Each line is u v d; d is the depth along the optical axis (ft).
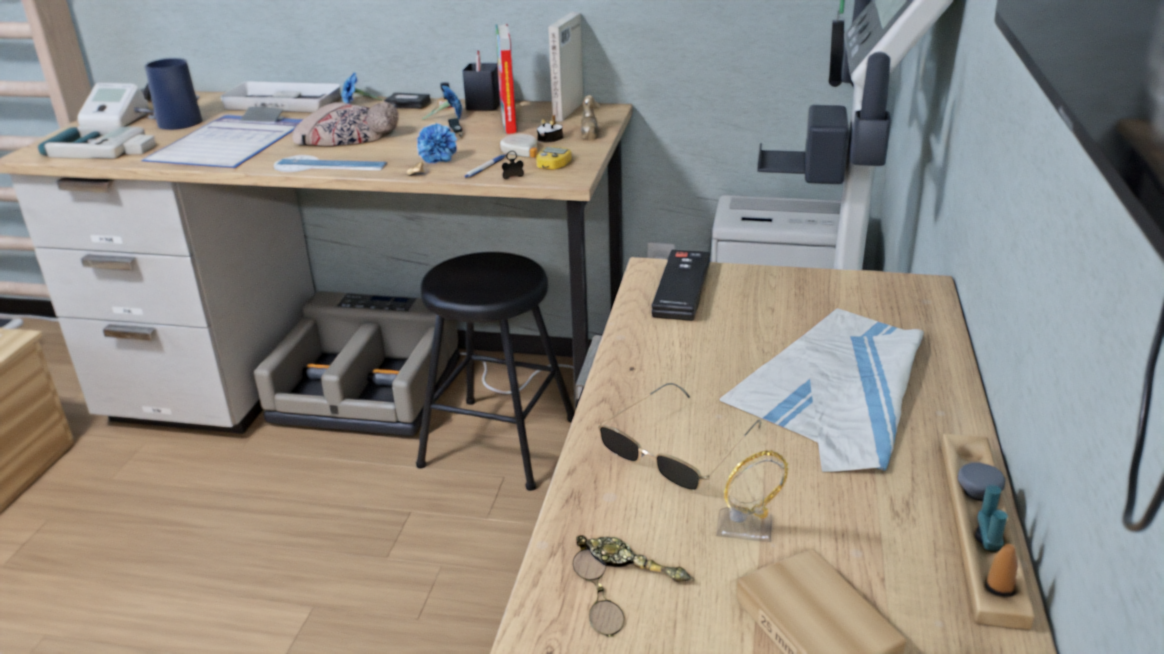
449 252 8.699
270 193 8.169
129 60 8.354
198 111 7.547
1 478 7.241
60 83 8.104
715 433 3.465
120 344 7.634
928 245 5.292
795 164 5.568
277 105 7.732
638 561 2.878
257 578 6.620
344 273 9.012
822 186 7.777
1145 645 2.045
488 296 6.878
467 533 6.954
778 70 7.399
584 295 6.713
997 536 2.796
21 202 7.143
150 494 7.425
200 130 7.385
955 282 4.442
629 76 7.631
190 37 8.148
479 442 7.888
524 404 8.340
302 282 8.836
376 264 8.900
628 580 2.854
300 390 8.318
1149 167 1.673
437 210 8.515
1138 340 2.202
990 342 3.663
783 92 7.473
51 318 9.897
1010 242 3.460
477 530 6.979
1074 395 2.629
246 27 8.014
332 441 7.952
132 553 6.865
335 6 7.789
